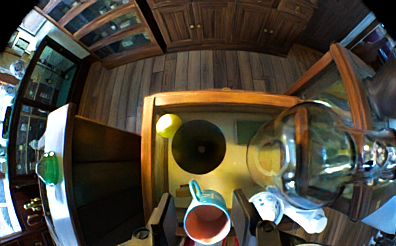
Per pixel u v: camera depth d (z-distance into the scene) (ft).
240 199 0.300
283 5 1.523
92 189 0.843
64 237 0.565
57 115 0.558
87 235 0.696
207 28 2.984
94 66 4.504
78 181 0.704
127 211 1.318
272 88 3.908
